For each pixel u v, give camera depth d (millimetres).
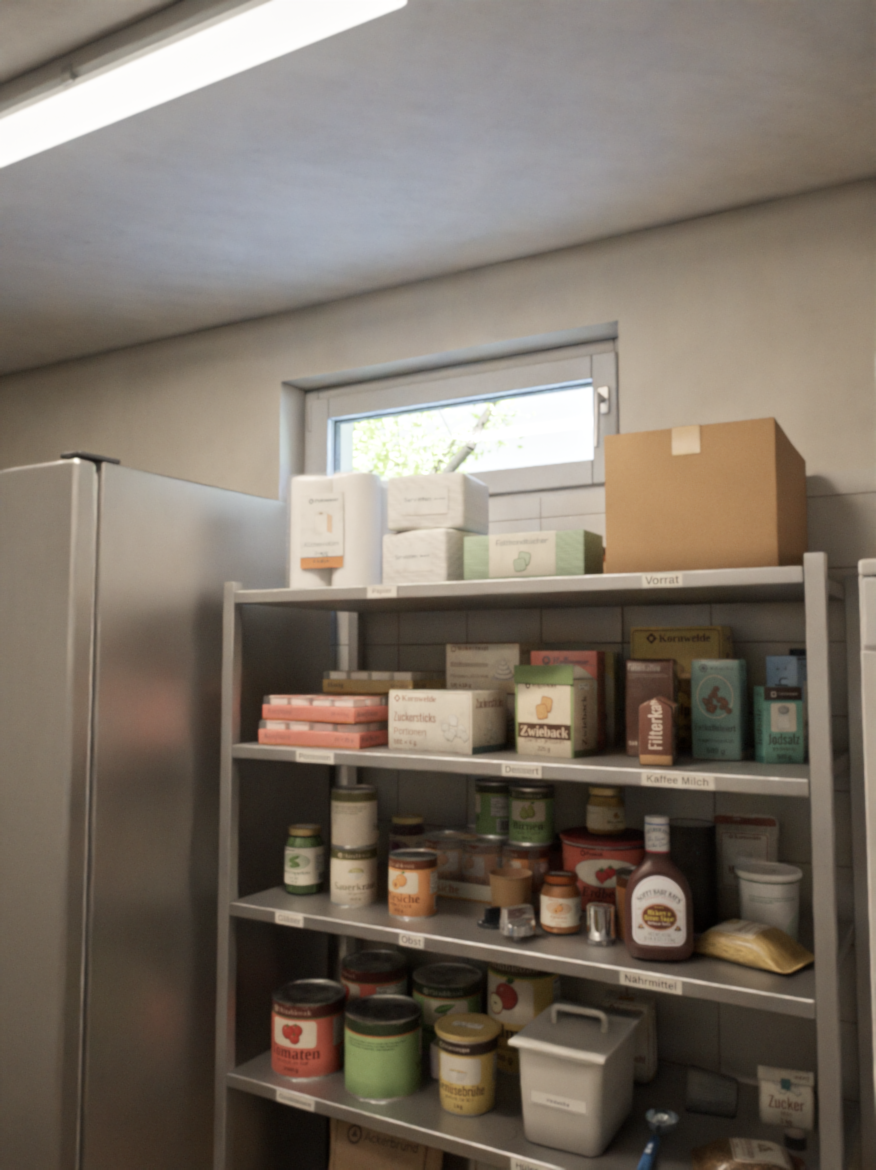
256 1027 2199
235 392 2807
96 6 1450
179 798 2017
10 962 1820
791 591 1669
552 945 1720
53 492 1845
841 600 1944
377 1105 1854
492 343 2390
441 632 2407
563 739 1784
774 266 2054
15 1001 1806
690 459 1663
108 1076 1832
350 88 1658
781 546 1616
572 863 1952
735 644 2044
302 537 2086
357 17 1361
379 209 2105
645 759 1651
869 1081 1819
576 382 2376
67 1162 1746
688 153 1870
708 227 2131
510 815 2056
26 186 2004
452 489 1908
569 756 1773
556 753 1793
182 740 2030
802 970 1584
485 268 2411
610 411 2314
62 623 1808
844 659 1934
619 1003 1976
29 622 1856
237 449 2788
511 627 2311
